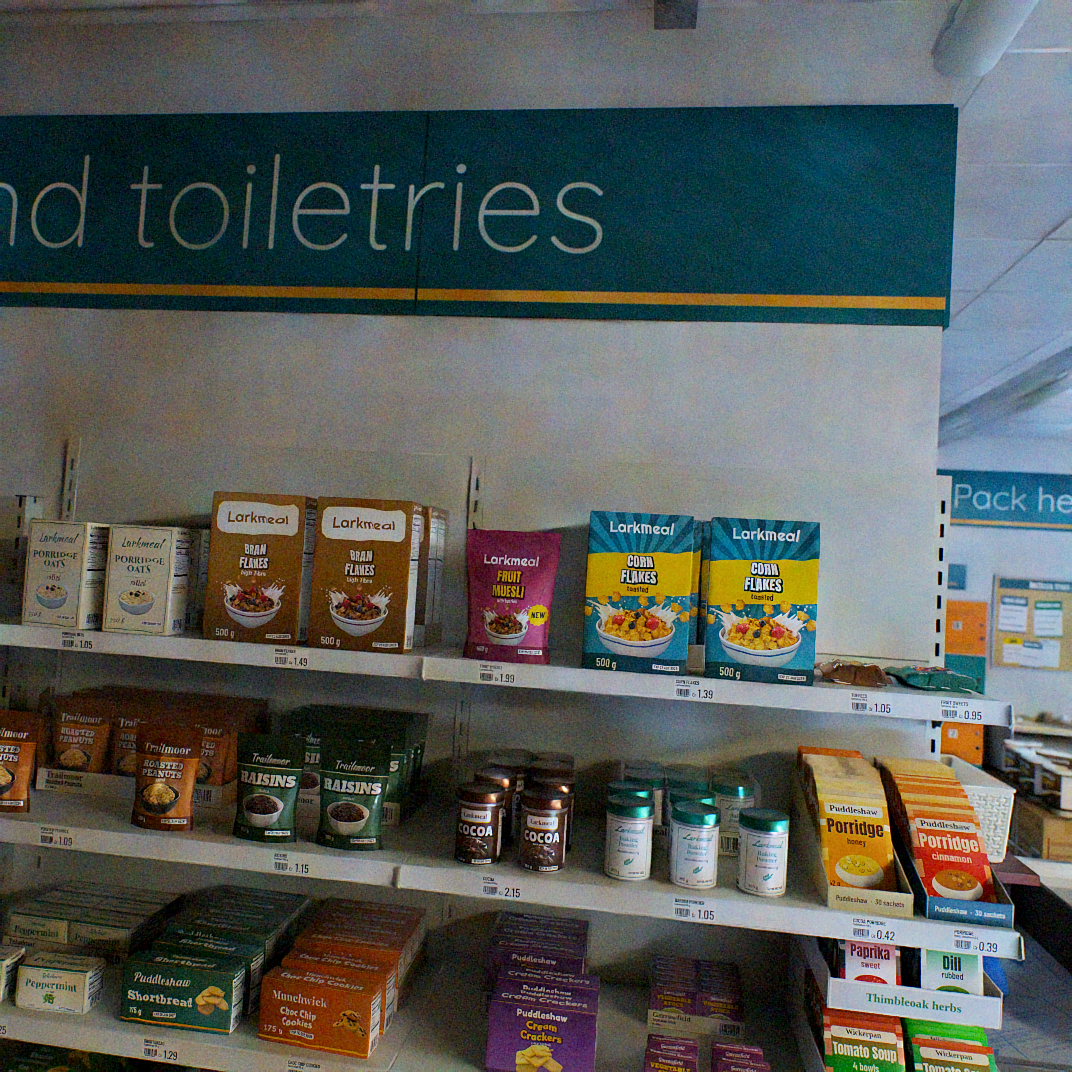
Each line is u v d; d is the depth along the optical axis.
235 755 1.858
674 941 1.865
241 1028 1.603
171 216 2.104
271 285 2.060
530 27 2.019
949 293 1.863
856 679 1.587
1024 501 7.216
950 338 4.576
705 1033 1.682
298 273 2.052
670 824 1.613
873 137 1.886
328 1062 1.506
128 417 2.109
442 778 1.951
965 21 1.603
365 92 2.067
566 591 1.933
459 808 1.550
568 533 1.939
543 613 1.624
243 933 1.804
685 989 1.701
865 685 1.583
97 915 1.859
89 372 2.130
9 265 2.158
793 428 1.893
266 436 2.059
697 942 1.858
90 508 2.100
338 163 2.052
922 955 1.494
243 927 1.770
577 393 1.962
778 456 1.895
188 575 1.780
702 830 1.479
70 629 1.686
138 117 2.129
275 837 1.585
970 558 7.265
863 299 1.872
